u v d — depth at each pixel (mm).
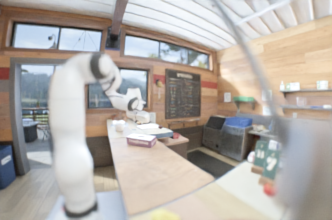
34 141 2950
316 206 79
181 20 2172
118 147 951
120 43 2301
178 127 3090
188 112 3179
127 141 1042
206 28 2425
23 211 891
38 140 3078
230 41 2903
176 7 1787
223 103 3578
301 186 95
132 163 709
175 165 702
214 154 2946
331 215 69
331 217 69
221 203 377
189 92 3178
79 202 298
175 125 3042
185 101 3142
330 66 1329
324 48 1372
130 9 1832
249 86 2792
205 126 3378
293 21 1635
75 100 311
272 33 2136
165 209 367
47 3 1415
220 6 202
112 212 431
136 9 1844
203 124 3528
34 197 1125
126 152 867
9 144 1378
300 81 1764
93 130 2139
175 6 1770
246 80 2860
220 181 515
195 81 3266
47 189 1325
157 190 473
